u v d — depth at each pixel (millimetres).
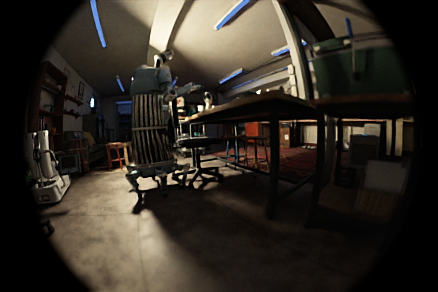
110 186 1173
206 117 1377
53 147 996
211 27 1687
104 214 654
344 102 378
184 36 1859
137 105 1038
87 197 802
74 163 707
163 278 310
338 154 828
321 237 454
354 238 322
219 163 2291
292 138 3367
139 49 1913
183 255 470
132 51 1895
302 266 323
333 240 393
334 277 185
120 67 2339
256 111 780
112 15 775
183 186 1290
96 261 243
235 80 4546
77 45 864
